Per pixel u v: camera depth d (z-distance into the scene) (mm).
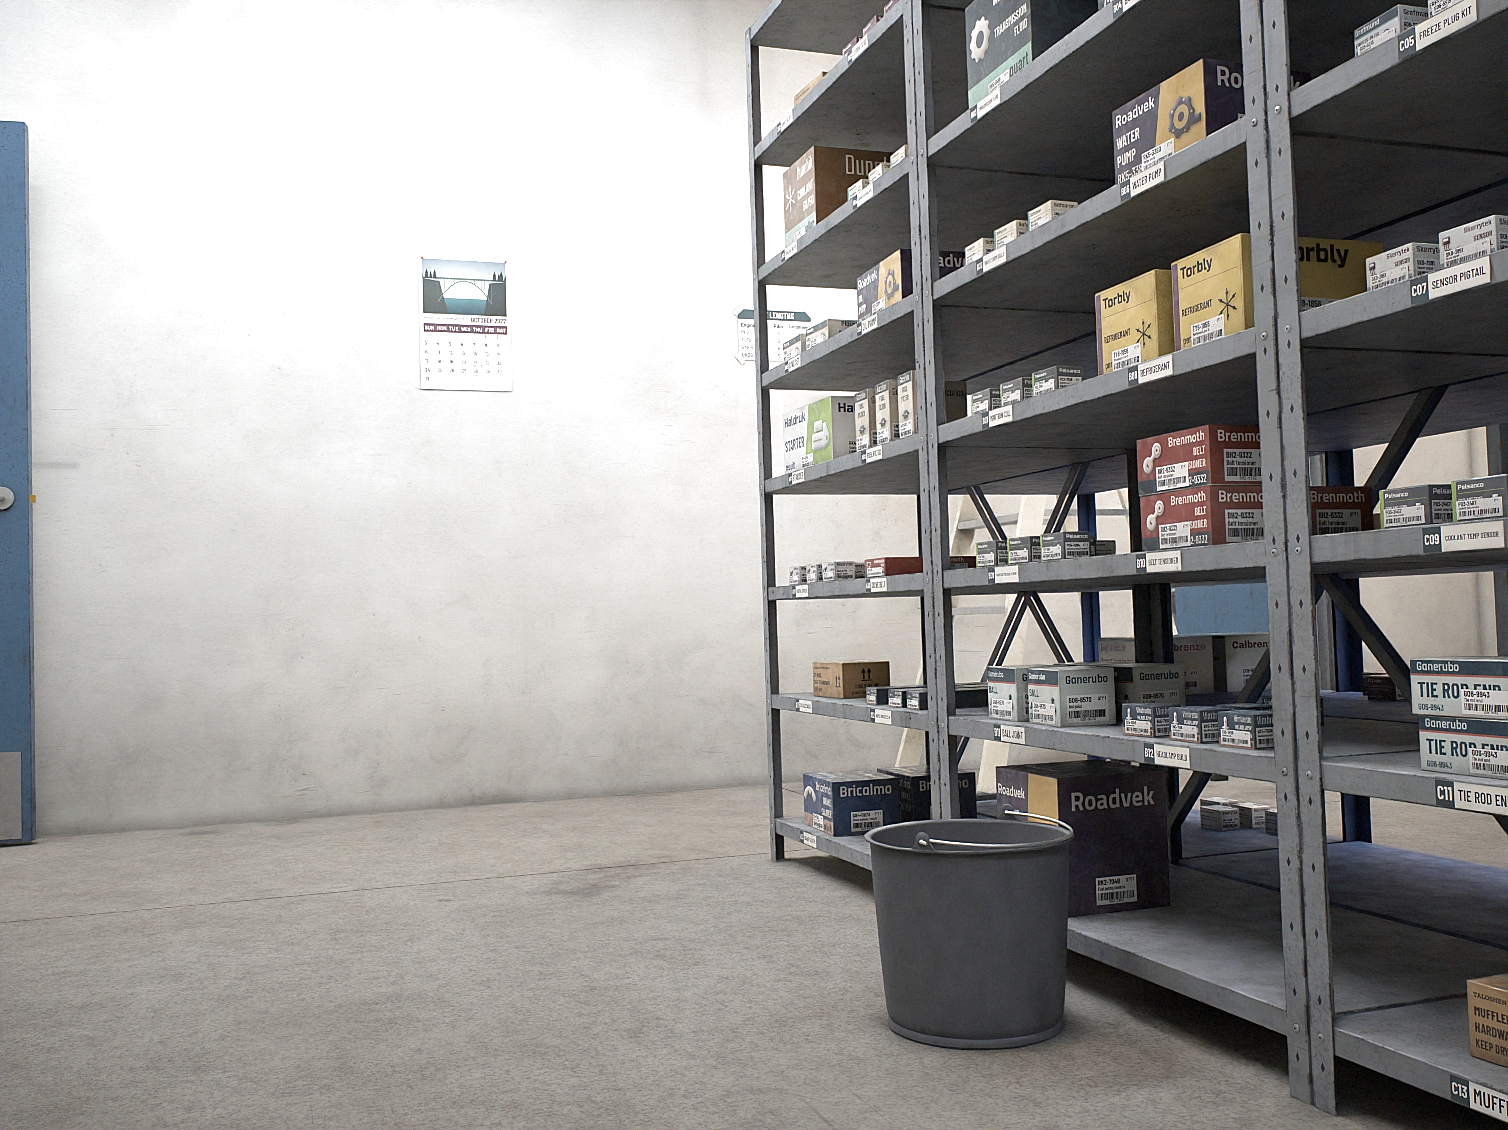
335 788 4386
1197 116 1812
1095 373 3306
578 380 4708
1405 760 1567
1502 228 1376
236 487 4331
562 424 4683
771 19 3273
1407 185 1879
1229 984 1753
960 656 5137
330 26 4492
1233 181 1837
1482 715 1396
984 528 5195
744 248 4930
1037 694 2214
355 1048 1929
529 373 4654
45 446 4158
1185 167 1791
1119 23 1942
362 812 4409
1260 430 1659
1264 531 1655
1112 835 2187
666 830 3854
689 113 4886
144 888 3212
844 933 2535
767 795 4547
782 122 3183
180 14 4343
